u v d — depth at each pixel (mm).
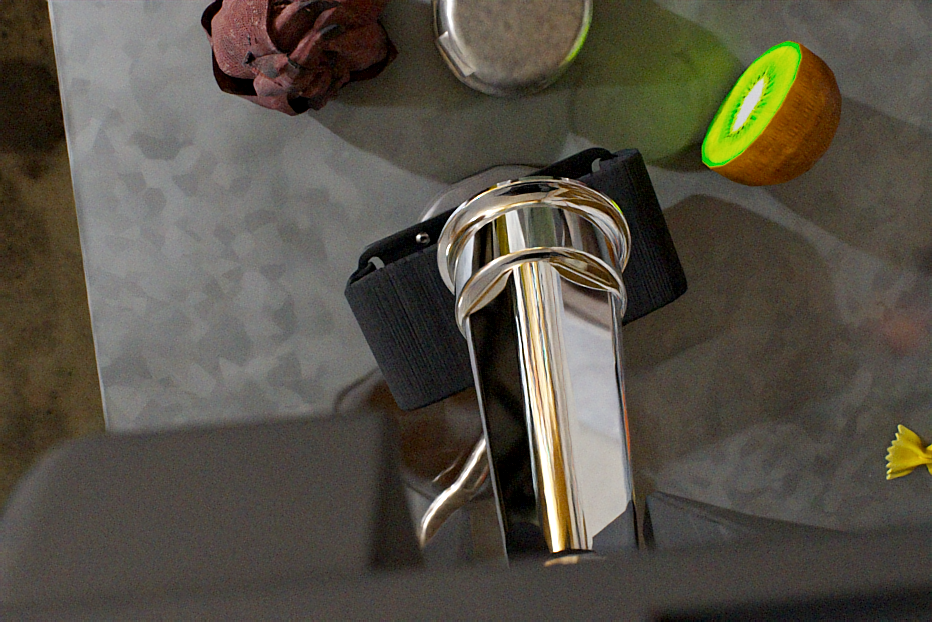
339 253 346
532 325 164
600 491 145
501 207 185
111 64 321
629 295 314
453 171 340
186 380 356
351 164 337
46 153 1192
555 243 174
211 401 359
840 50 337
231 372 356
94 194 334
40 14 1144
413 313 310
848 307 366
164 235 340
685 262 356
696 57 335
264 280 347
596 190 186
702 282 359
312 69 291
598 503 143
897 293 366
